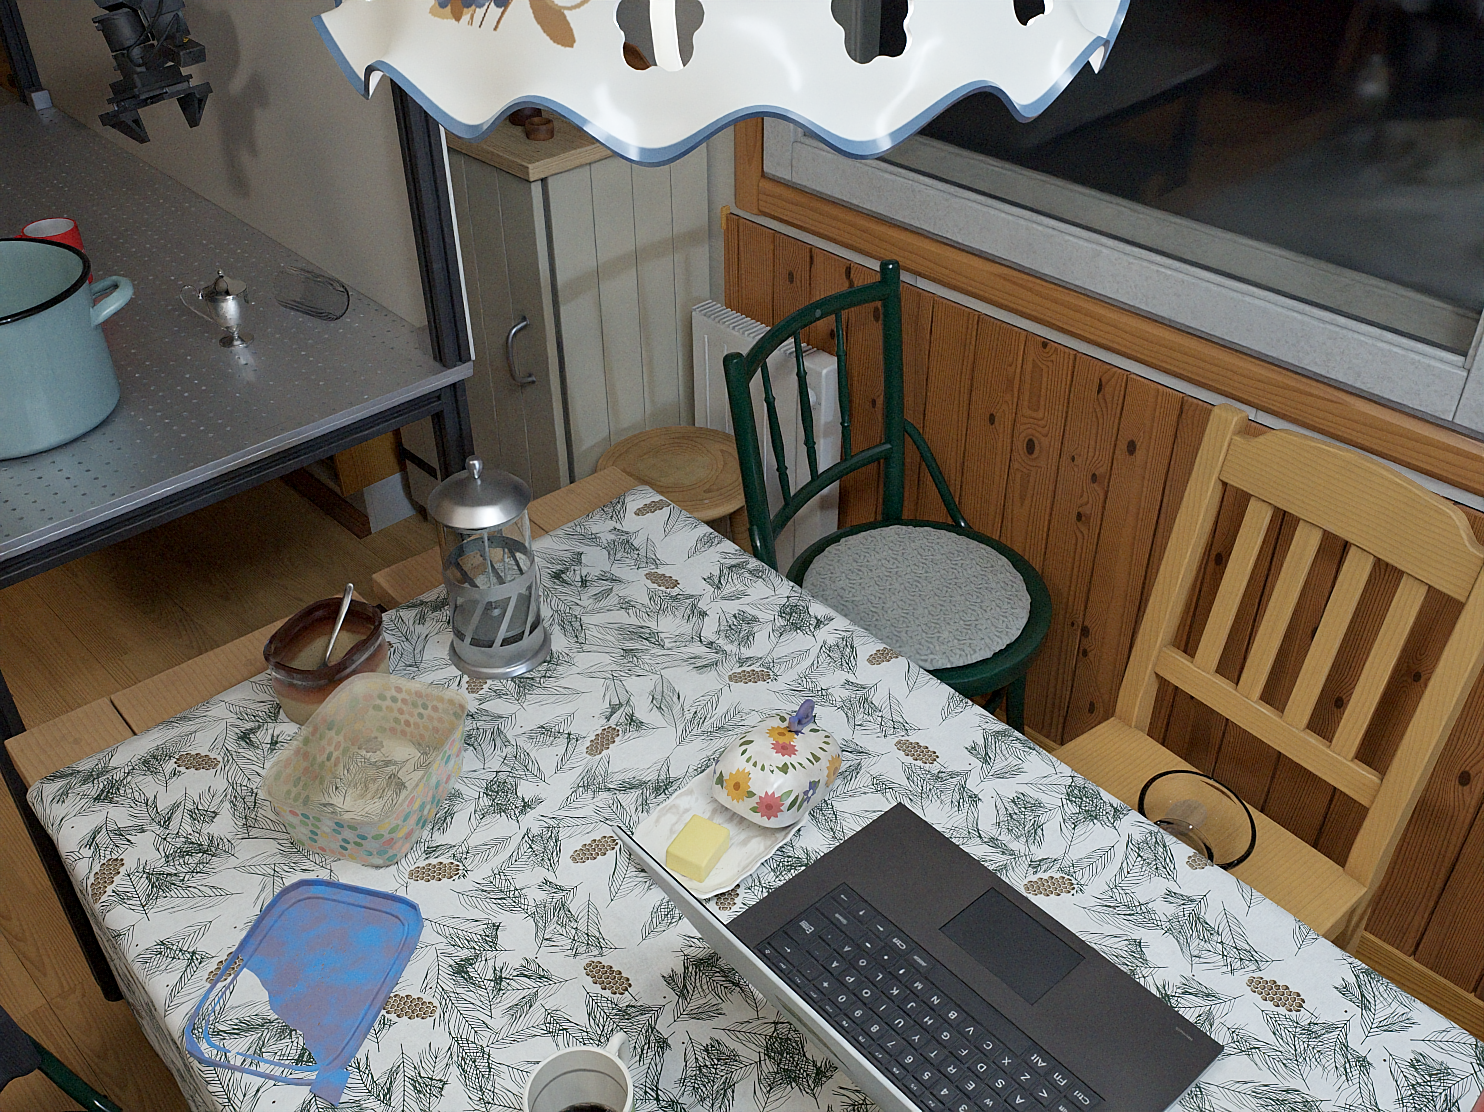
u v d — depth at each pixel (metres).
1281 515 1.851
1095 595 2.156
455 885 1.253
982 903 1.215
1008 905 1.213
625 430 2.531
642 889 1.249
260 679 1.483
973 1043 1.103
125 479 1.718
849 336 2.316
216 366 1.953
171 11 1.930
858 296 2.035
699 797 1.331
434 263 1.849
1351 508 1.536
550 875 1.262
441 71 0.586
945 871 1.244
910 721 1.426
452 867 1.270
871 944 1.179
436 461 2.816
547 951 1.193
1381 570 1.775
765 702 1.452
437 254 1.846
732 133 2.336
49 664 2.661
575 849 1.287
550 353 2.326
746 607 1.581
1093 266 1.890
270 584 2.866
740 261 2.439
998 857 1.278
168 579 2.881
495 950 1.194
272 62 2.044
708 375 2.497
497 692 1.465
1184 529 1.706
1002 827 1.308
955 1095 1.063
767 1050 1.114
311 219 2.170
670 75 0.554
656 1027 1.131
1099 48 0.631
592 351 2.387
